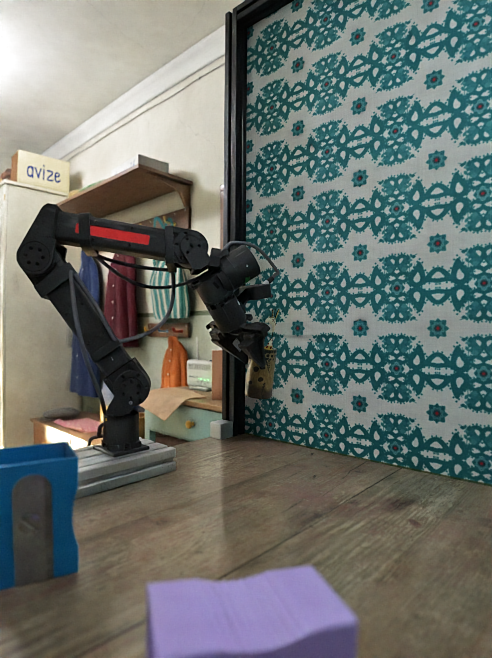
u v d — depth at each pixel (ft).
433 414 2.368
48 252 2.198
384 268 2.570
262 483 2.242
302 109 2.977
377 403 2.596
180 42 6.960
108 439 2.305
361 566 1.427
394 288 2.527
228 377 3.309
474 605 1.195
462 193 2.265
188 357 7.460
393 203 2.531
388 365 2.551
